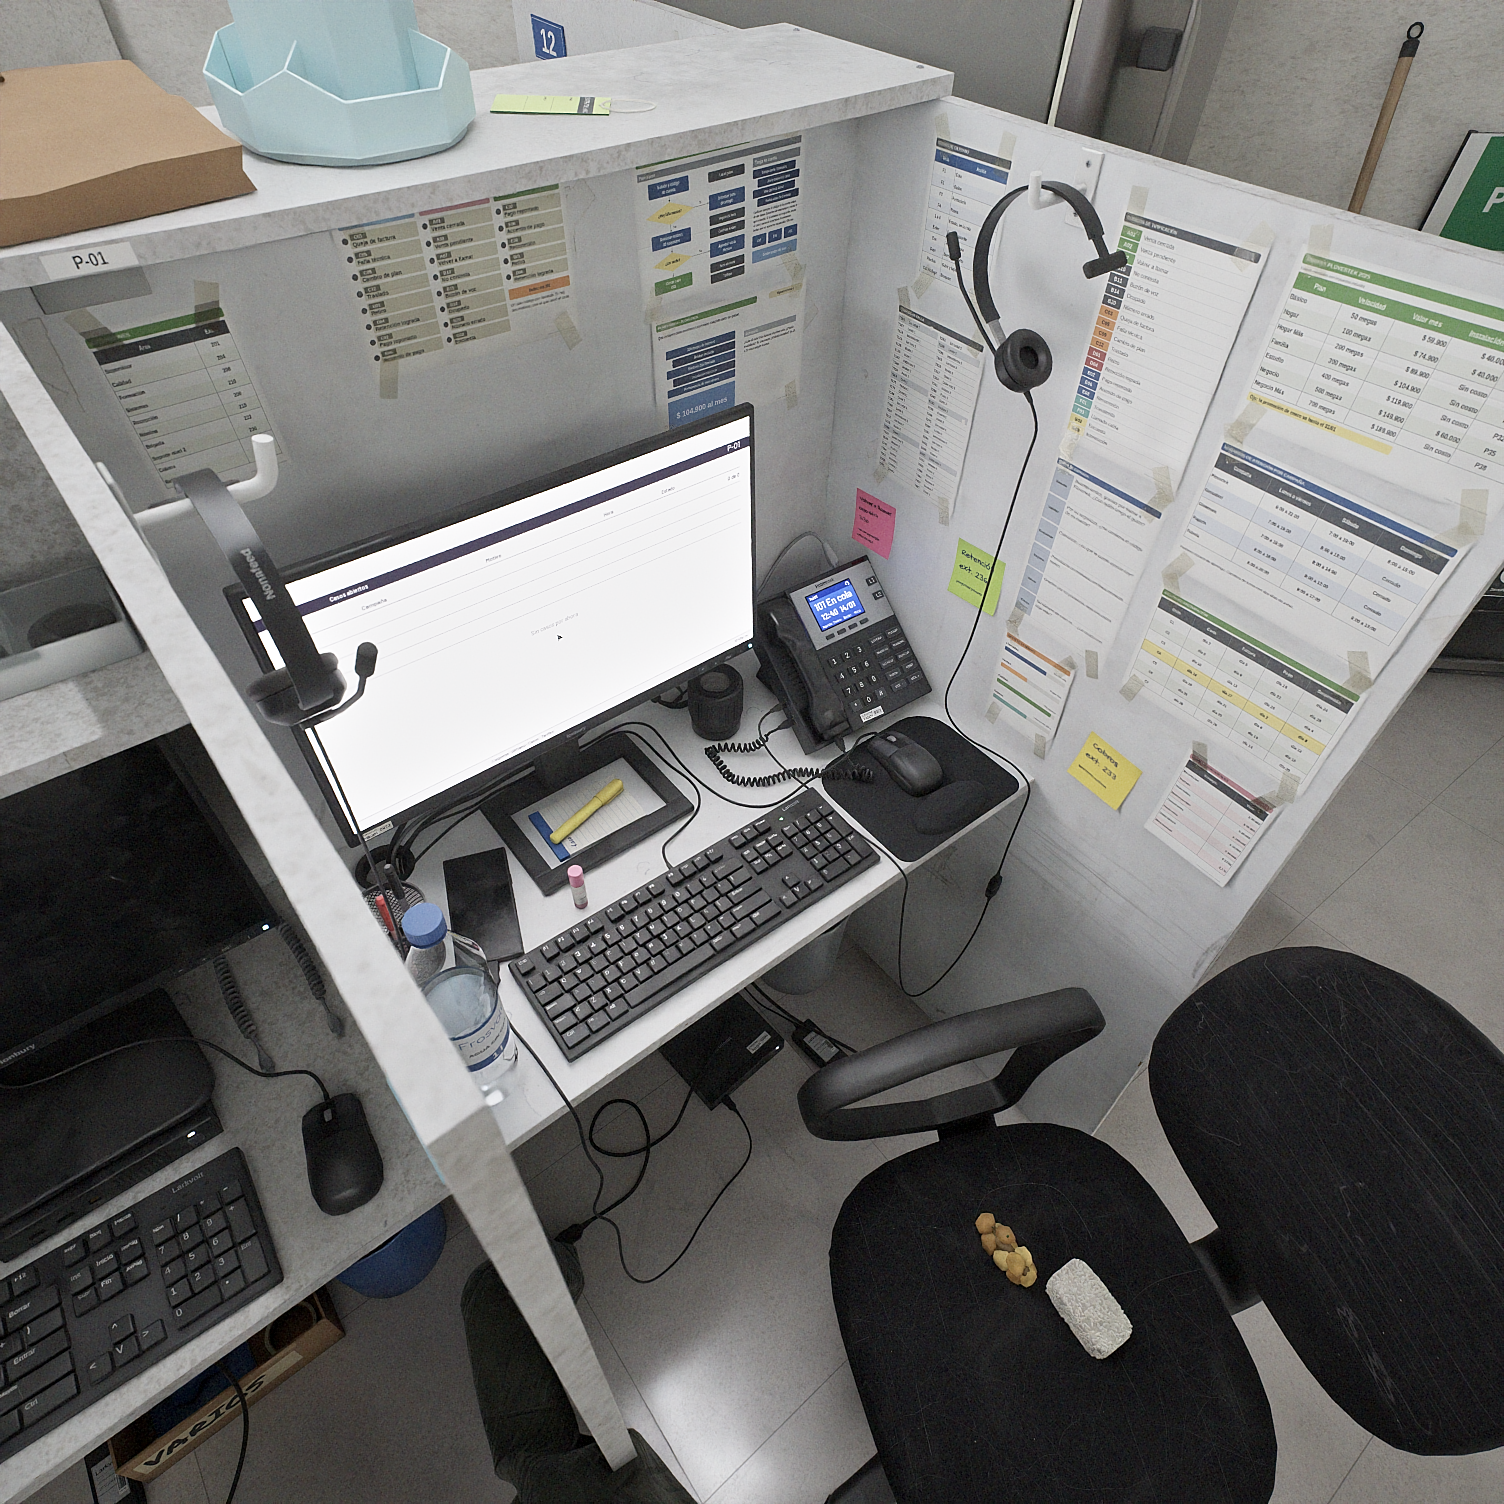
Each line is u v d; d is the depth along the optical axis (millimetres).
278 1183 914
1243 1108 1027
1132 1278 1137
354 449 901
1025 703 1227
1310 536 847
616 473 947
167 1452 1340
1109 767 1163
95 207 620
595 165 776
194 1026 1021
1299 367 795
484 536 893
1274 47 1794
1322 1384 984
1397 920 2019
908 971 1823
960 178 968
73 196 610
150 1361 811
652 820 1203
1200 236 810
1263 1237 1029
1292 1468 1390
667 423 1109
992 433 1078
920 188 1012
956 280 1025
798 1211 1601
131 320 740
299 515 906
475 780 1058
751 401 1171
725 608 1157
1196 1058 1072
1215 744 1026
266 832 319
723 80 916
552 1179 1630
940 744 1316
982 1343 1089
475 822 1214
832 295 1157
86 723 693
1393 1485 1382
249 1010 1034
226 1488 1355
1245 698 971
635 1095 1730
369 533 960
